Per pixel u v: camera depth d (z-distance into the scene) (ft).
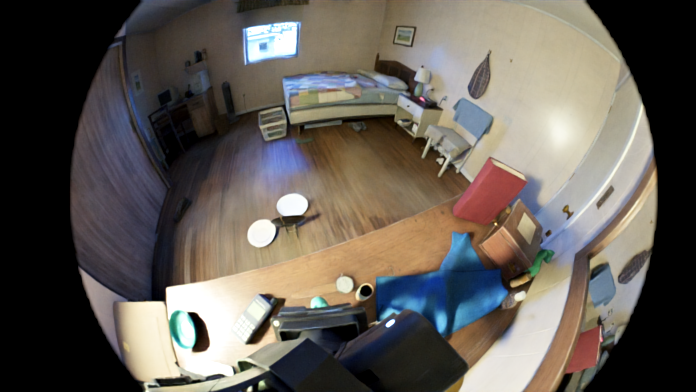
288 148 6.390
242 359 0.545
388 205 5.146
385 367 0.172
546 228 2.171
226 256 3.286
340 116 7.252
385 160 6.616
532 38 1.880
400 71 8.071
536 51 2.061
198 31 3.002
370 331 0.304
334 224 4.472
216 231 3.633
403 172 6.284
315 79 7.158
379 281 1.151
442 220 1.609
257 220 4.154
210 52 4.502
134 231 1.647
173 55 2.882
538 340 0.417
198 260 2.945
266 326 0.803
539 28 1.375
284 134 6.844
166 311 0.674
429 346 0.186
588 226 0.709
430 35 5.463
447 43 4.992
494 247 1.285
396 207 5.135
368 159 6.507
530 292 1.075
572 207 1.465
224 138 6.540
